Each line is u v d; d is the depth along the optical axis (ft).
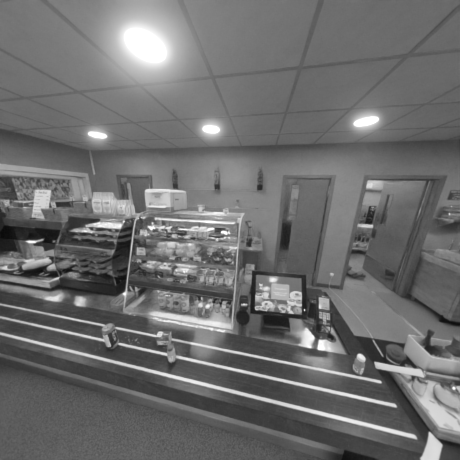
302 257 9.993
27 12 2.387
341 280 9.810
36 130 7.293
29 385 4.783
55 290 4.673
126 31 2.601
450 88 3.848
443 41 2.688
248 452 3.640
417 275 8.780
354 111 5.007
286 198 9.307
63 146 9.442
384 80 3.630
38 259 5.853
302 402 2.240
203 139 8.027
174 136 7.681
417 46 2.775
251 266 10.029
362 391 2.381
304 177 8.791
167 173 10.260
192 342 3.092
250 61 3.187
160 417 4.170
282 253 10.168
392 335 6.774
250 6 2.245
